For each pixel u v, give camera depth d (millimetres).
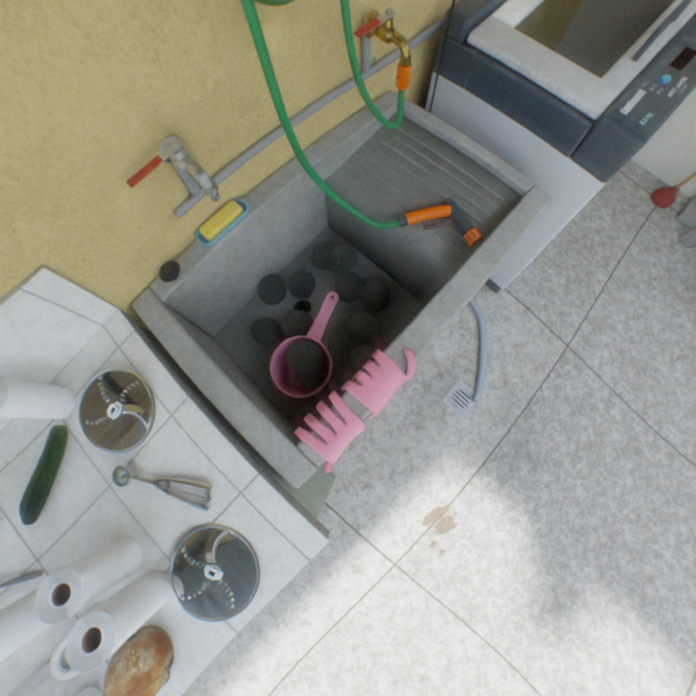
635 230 1613
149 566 537
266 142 642
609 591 1203
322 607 1208
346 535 1280
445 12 759
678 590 1204
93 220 487
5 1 301
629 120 618
